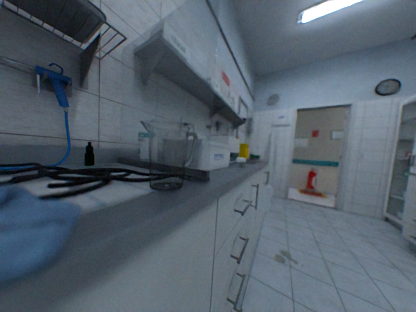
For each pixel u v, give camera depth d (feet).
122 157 1.965
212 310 1.223
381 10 5.421
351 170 7.657
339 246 4.653
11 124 1.244
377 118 7.091
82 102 1.666
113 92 1.955
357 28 6.217
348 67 7.668
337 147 11.358
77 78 1.607
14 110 1.251
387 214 6.706
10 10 1.167
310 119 12.323
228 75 5.674
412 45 6.463
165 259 0.614
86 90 1.689
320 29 6.382
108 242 0.359
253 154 10.112
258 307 2.623
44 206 0.459
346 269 3.685
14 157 1.245
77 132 1.649
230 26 5.476
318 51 7.692
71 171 0.939
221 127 5.500
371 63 7.189
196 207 0.745
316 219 6.618
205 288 1.041
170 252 0.640
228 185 1.201
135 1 2.114
